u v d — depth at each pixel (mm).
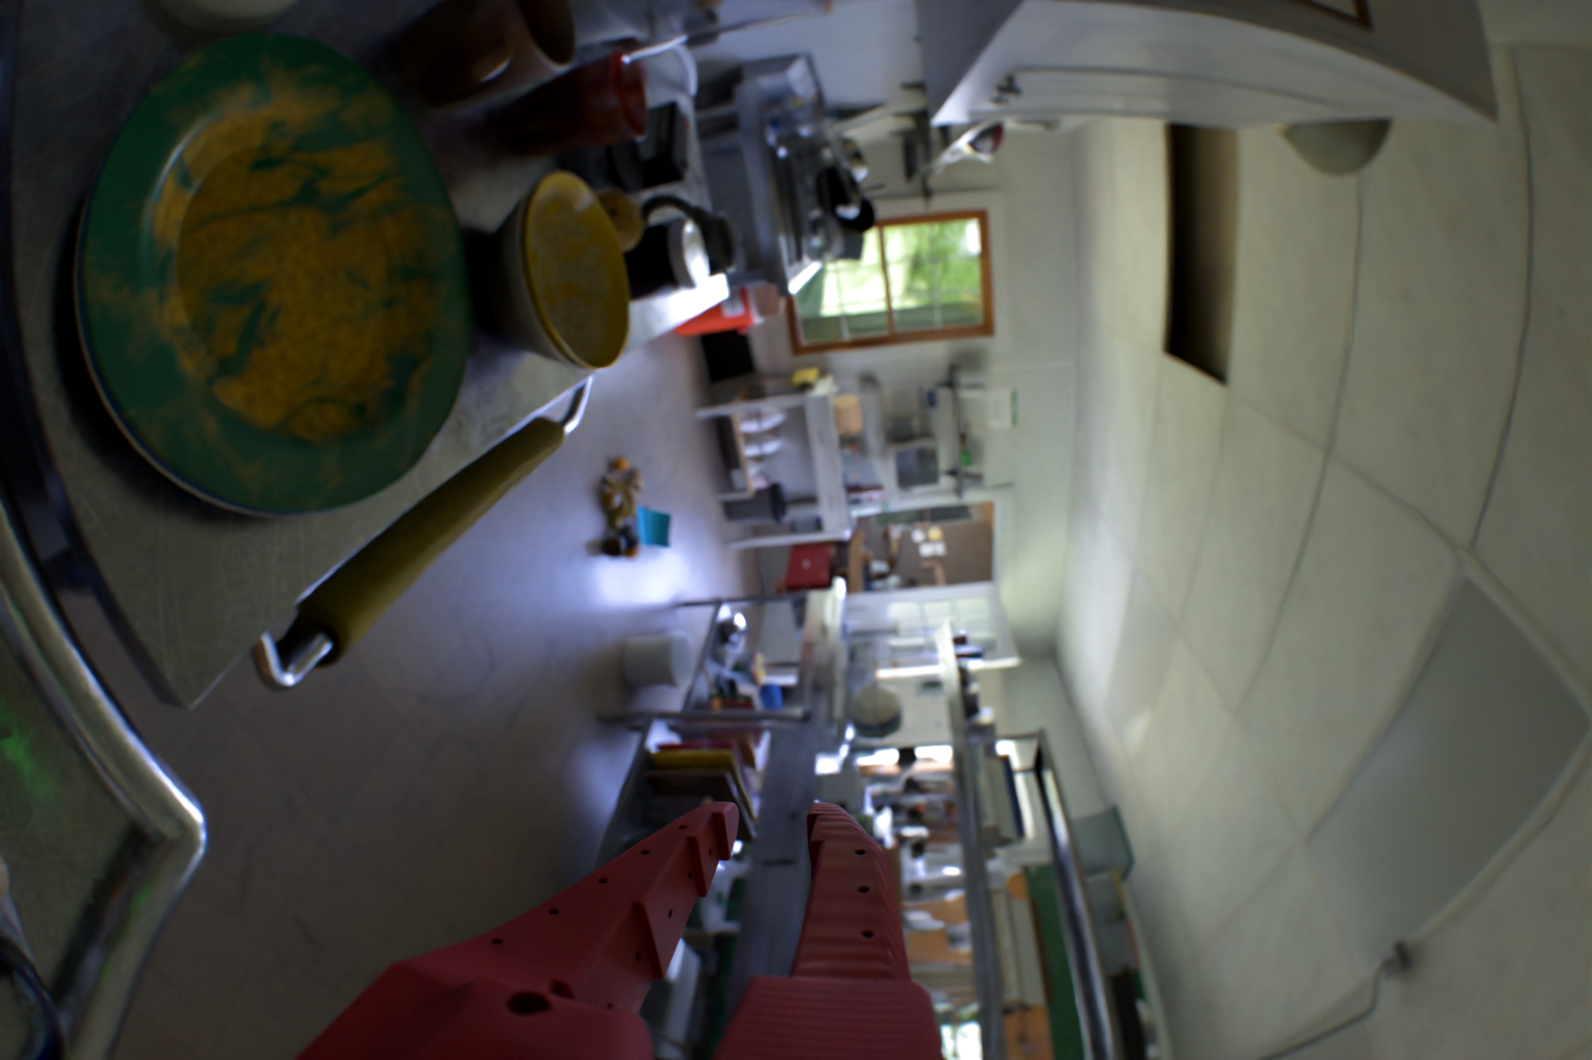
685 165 570
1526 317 537
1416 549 1007
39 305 60
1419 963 710
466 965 51
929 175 3111
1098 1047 1122
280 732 776
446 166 289
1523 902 425
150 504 124
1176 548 2487
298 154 167
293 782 778
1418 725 969
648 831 1776
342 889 817
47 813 57
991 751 2207
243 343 157
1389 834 1008
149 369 107
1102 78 638
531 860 1469
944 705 4573
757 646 4448
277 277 170
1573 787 385
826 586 5713
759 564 4862
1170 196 2033
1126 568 3149
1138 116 914
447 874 1128
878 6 981
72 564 161
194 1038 320
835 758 2068
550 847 1576
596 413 2229
